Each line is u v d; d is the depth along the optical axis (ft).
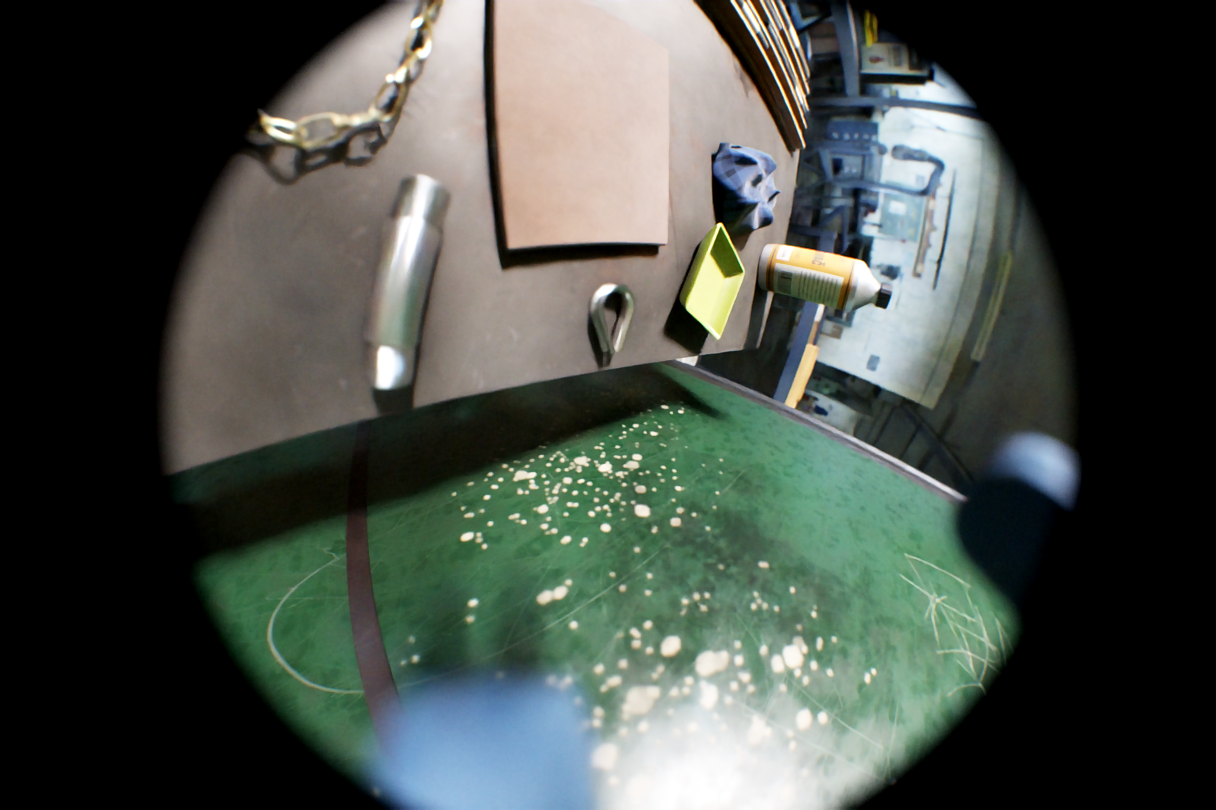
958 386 7.000
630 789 0.197
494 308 0.378
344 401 0.259
